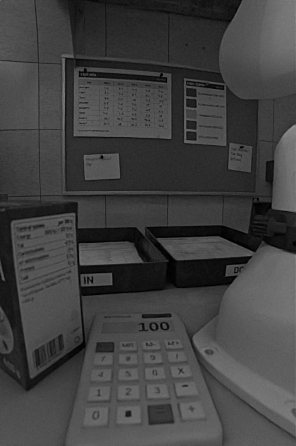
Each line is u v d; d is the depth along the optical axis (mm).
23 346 167
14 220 155
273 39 212
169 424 137
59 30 625
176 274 374
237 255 503
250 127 756
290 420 144
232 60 251
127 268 352
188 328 266
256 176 784
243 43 234
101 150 687
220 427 136
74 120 657
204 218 794
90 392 157
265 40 217
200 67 692
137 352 202
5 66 616
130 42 664
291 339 161
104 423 135
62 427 146
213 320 266
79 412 144
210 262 375
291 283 185
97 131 673
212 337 233
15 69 622
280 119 788
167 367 184
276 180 242
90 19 635
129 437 130
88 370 180
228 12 691
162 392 158
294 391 157
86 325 271
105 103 665
